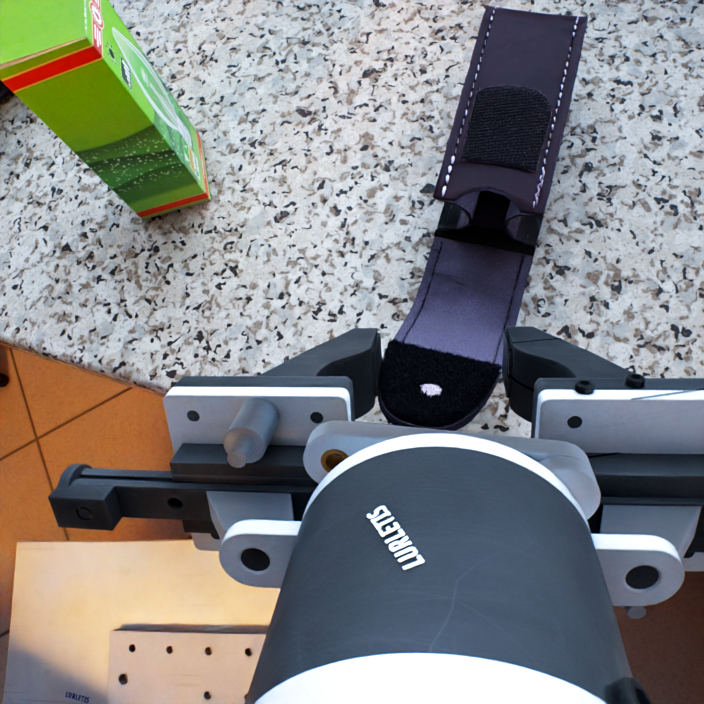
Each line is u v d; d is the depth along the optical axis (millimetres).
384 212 282
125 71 229
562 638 71
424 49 303
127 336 290
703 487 120
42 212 322
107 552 554
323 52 315
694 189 256
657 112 269
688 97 268
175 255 297
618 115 272
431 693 62
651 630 857
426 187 281
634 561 108
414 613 72
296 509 135
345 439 116
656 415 124
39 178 329
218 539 156
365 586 78
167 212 305
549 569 82
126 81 228
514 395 185
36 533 1086
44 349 298
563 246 260
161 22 344
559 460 110
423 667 65
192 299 289
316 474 121
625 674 76
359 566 82
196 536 156
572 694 65
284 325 276
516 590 76
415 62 302
